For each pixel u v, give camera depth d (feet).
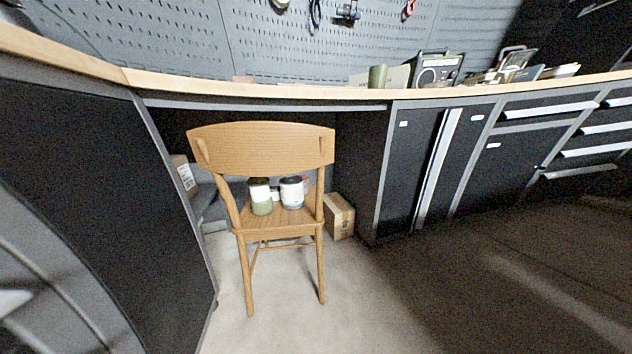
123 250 1.172
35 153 0.899
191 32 2.612
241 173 1.467
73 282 0.951
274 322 2.312
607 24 3.522
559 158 4.101
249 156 1.398
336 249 3.456
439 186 3.284
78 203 0.992
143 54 2.560
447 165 3.117
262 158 1.410
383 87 2.266
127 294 1.187
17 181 0.842
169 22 2.531
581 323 2.560
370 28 3.369
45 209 0.892
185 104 1.623
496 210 4.296
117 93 1.332
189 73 2.743
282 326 2.269
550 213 4.812
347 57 3.406
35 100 0.946
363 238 3.756
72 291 0.948
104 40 2.452
